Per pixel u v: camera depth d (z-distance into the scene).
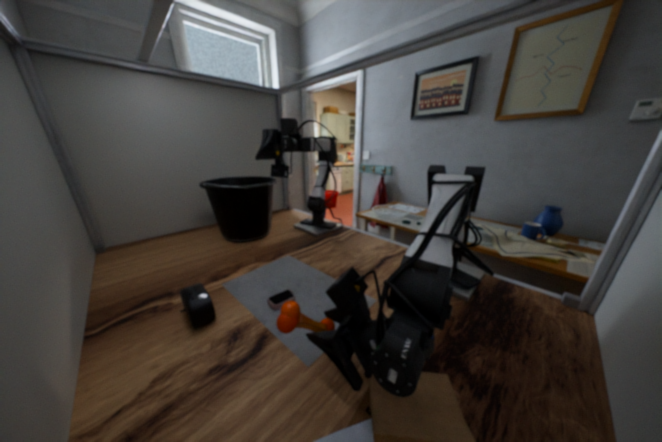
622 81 1.113
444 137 1.781
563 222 1.313
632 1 1.042
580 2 1.150
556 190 1.379
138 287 0.670
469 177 0.366
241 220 0.927
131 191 0.955
